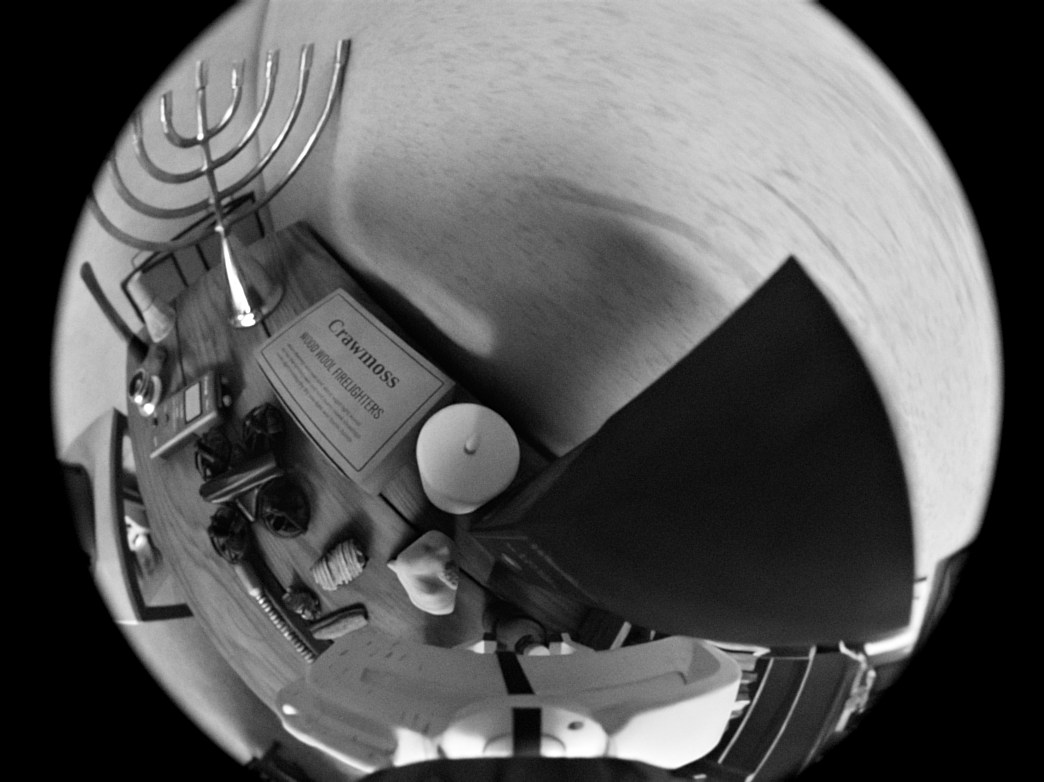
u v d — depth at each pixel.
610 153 0.109
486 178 0.158
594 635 0.179
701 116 0.071
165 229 0.240
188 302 0.212
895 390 0.061
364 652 0.078
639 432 0.062
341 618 0.147
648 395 0.087
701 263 0.118
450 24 0.077
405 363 0.231
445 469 0.165
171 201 0.210
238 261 0.196
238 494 0.153
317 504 0.197
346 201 0.270
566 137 0.114
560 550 0.073
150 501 0.089
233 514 0.141
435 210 0.201
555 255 0.168
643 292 0.149
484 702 0.054
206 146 0.073
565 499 0.067
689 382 0.058
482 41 0.084
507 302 0.220
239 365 0.221
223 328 0.229
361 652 0.077
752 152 0.068
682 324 0.144
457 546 0.224
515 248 0.183
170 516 0.102
